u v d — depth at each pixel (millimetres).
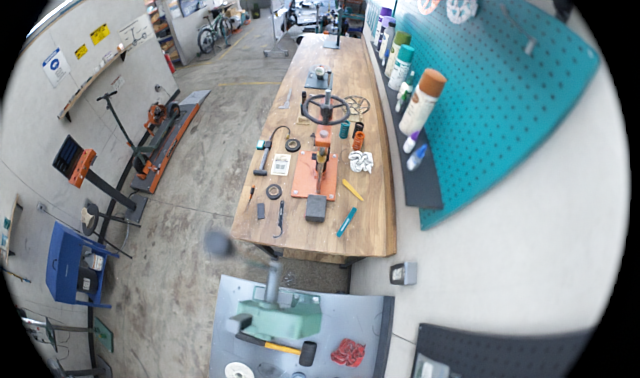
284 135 1063
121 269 1375
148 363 903
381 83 1125
